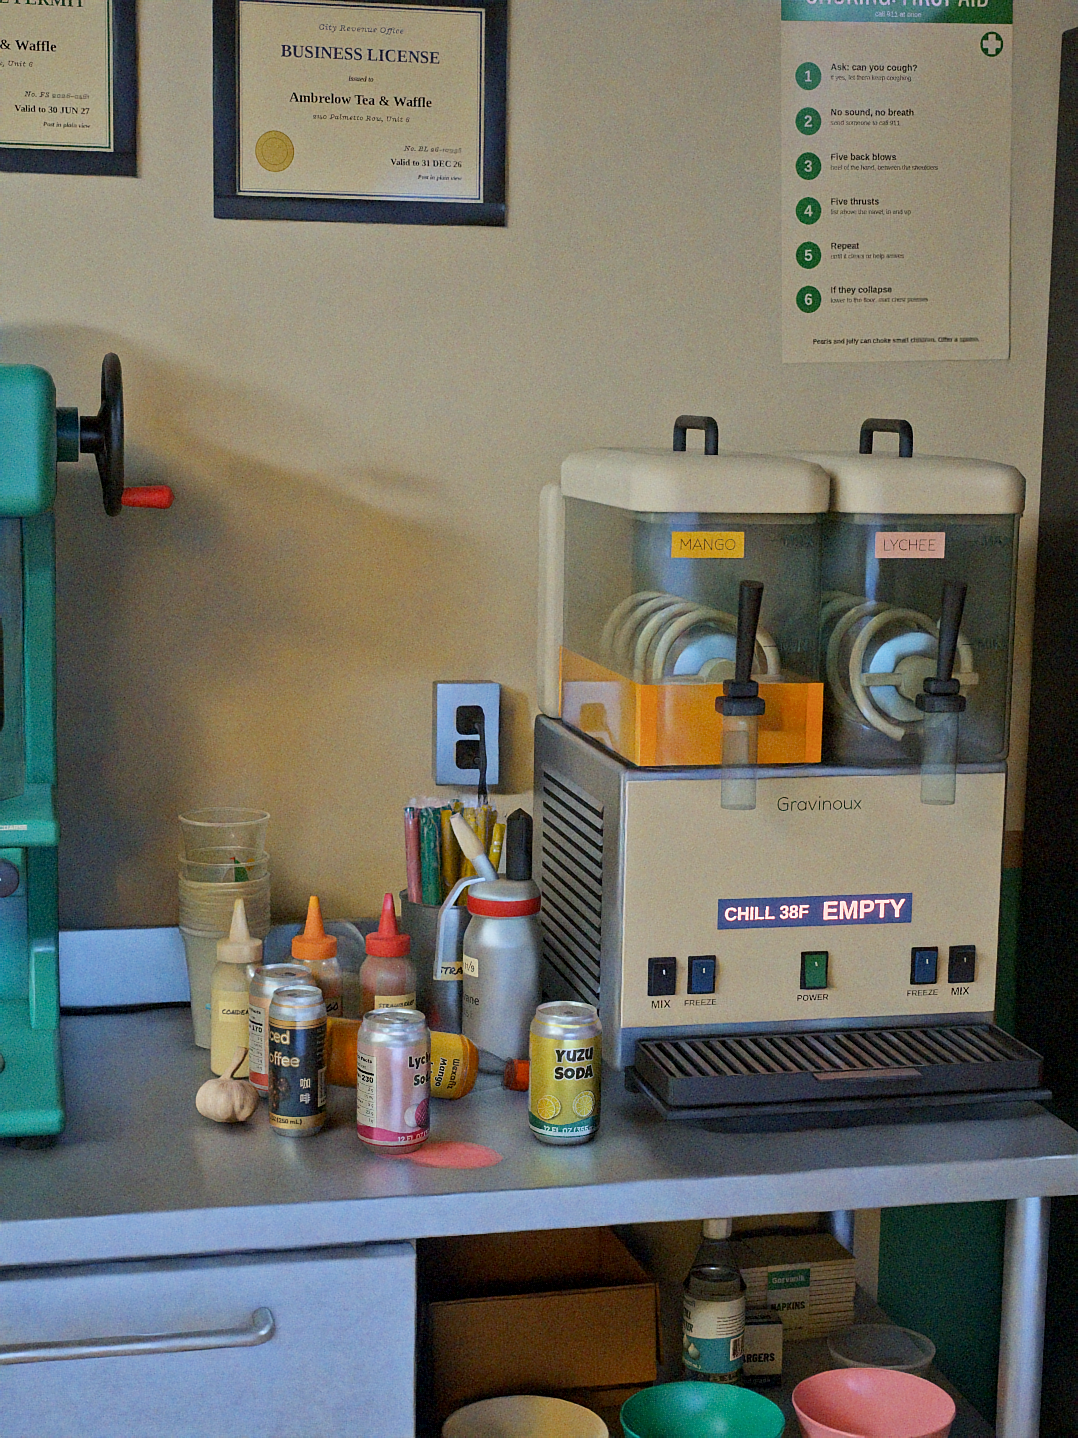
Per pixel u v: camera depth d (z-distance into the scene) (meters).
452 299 2.561
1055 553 2.675
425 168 2.532
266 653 2.571
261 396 2.529
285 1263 1.965
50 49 2.427
